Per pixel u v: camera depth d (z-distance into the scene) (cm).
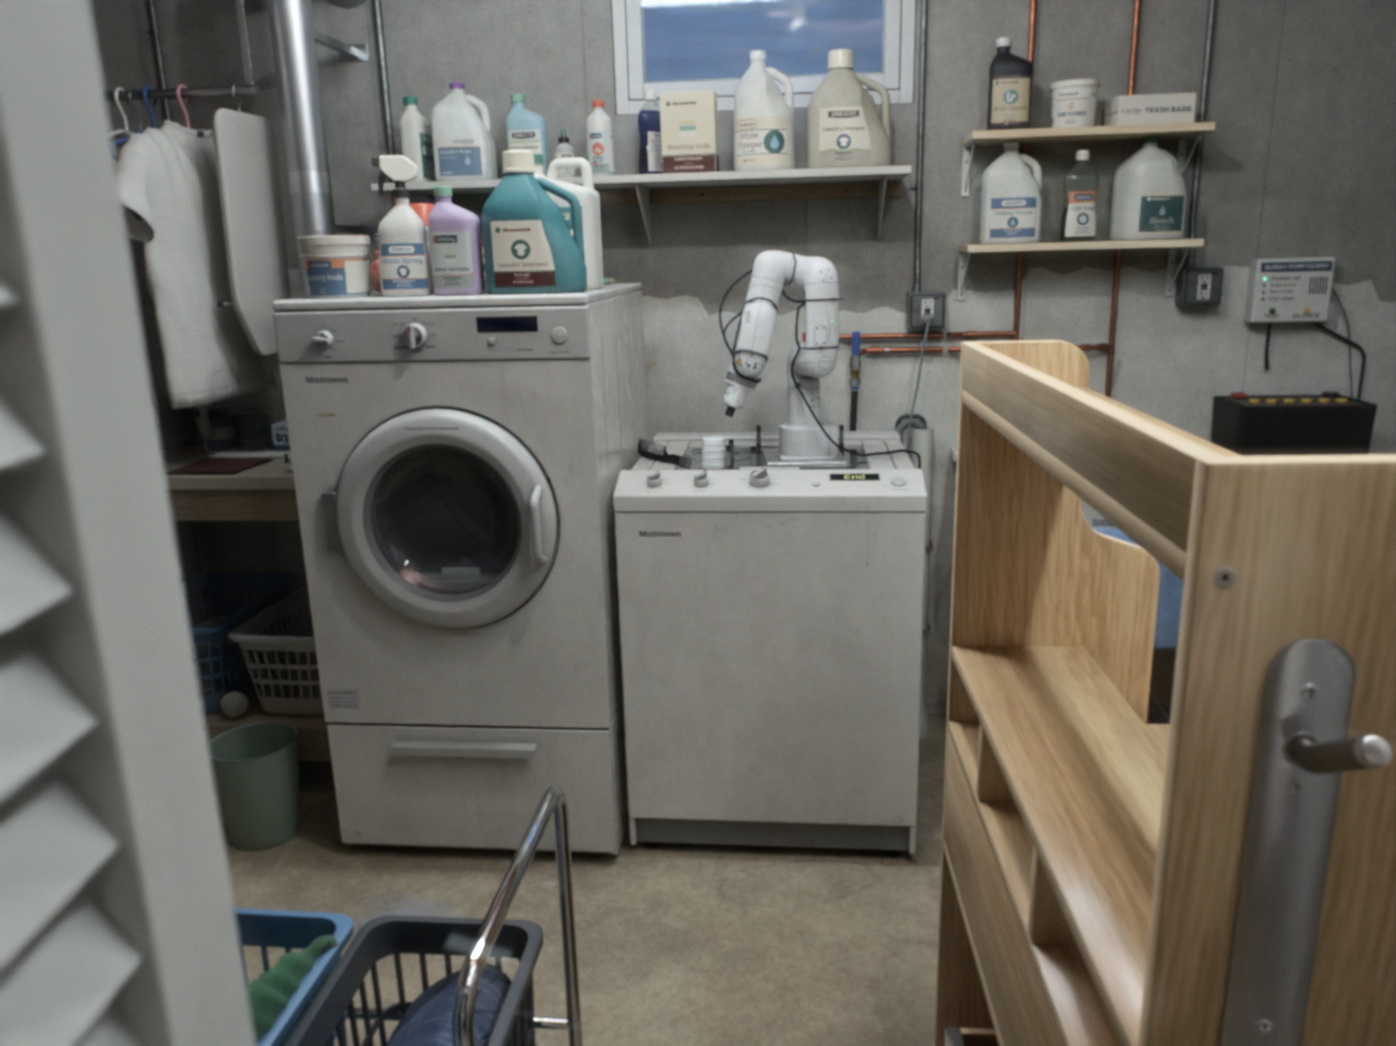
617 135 286.0
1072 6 266.7
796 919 224.5
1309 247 275.8
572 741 237.6
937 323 284.1
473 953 91.9
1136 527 70.4
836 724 234.9
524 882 240.2
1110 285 283.2
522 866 105.3
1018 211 263.7
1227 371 286.0
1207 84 266.7
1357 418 264.4
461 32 283.1
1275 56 265.1
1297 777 62.8
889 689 231.4
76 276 22.9
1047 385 93.1
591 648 231.2
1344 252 275.3
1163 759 111.5
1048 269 283.8
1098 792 105.1
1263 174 272.4
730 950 215.1
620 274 295.6
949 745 147.2
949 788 147.4
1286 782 62.9
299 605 312.7
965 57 272.3
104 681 23.7
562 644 231.6
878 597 226.2
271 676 294.4
